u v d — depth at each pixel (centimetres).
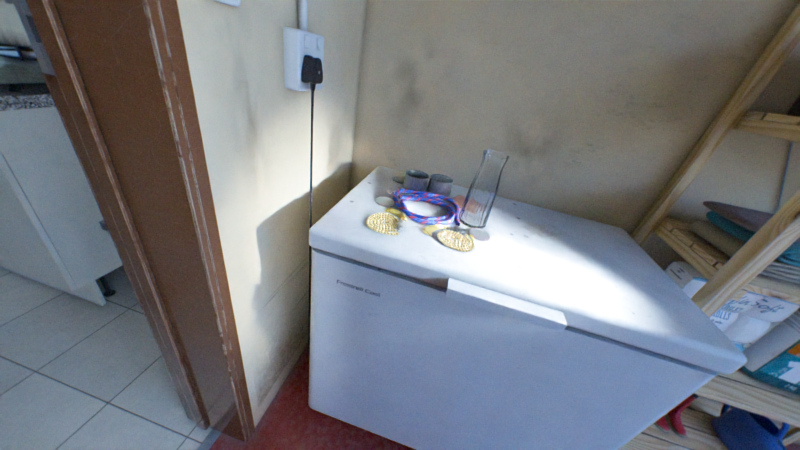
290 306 101.4
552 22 83.8
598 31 82.2
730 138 86.0
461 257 64.6
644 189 98.3
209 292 59.9
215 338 68.4
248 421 93.3
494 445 86.4
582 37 83.7
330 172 102.9
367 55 100.4
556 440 77.8
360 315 73.9
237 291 68.7
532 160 102.9
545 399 71.3
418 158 113.2
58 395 99.0
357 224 69.1
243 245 66.0
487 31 88.6
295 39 59.2
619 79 86.0
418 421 90.8
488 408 78.7
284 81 64.0
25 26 40.3
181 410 101.5
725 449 111.6
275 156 68.4
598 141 95.0
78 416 95.0
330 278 70.3
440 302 64.9
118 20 36.4
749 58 77.1
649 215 99.2
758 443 104.8
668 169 93.7
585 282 64.7
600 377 63.5
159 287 64.0
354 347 81.0
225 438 96.8
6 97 85.9
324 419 106.9
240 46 49.8
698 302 73.6
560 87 90.7
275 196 73.1
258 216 68.5
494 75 93.6
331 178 105.3
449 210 82.7
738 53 77.1
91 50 39.5
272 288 85.0
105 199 54.1
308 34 61.9
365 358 82.1
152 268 61.1
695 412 123.4
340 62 87.1
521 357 66.6
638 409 65.1
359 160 120.0
